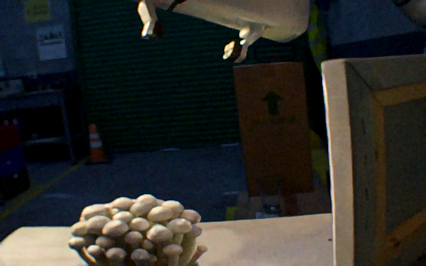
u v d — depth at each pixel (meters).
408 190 0.346
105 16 4.496
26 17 4.550
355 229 0.264
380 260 0.292
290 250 0.389
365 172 0.265
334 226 0.275
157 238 0.308
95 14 4.499
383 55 2.282
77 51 4.525
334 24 3.374
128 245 0.324
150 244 0.314
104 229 0.315
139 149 4.696
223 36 4.470
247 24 0.427
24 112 4.771
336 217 0.273
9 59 4.661
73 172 3.951
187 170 3.709
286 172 1.835
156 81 4.581
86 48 4.560
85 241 0.327
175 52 4.523
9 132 3.267
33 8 4.528
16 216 2.713
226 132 4.633
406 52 1.930
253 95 1.779
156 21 0.386
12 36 4.608
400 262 0.313
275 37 0.447
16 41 4.618
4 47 4.636
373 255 0.283
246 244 0.412
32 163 4.524
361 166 0.261
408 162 0.342
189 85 4.574
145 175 3.644
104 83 4.611
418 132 0.350
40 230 0.485
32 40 4.608
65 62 4.641
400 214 0.341
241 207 2.262
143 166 3.996
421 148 0.356
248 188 1.853
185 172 3.643
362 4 2.503
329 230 0.426
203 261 0.381
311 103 4.524
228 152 4.320
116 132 4.693
